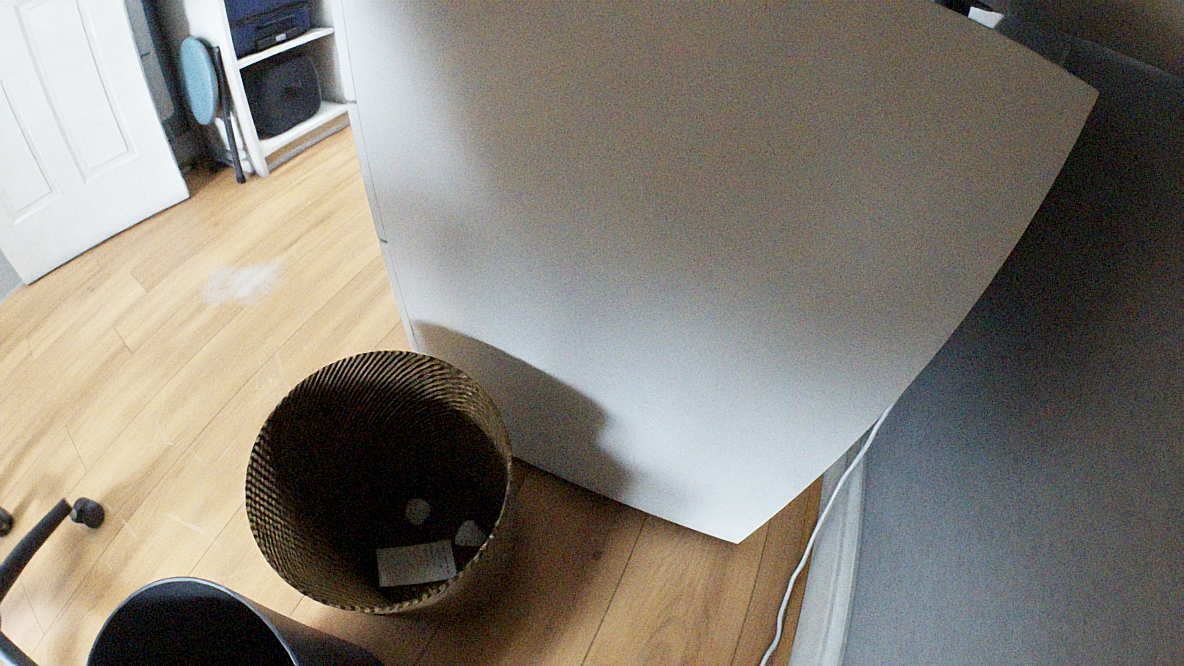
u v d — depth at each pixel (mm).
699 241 281
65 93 655
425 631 451
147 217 1065
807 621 441
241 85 1015
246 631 317
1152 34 83
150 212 1052
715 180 249
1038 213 290
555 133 273
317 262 947
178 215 1074
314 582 300
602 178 281
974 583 227
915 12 144
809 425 343
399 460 549
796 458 377
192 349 724
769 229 254
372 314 845
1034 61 124
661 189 268
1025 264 302
